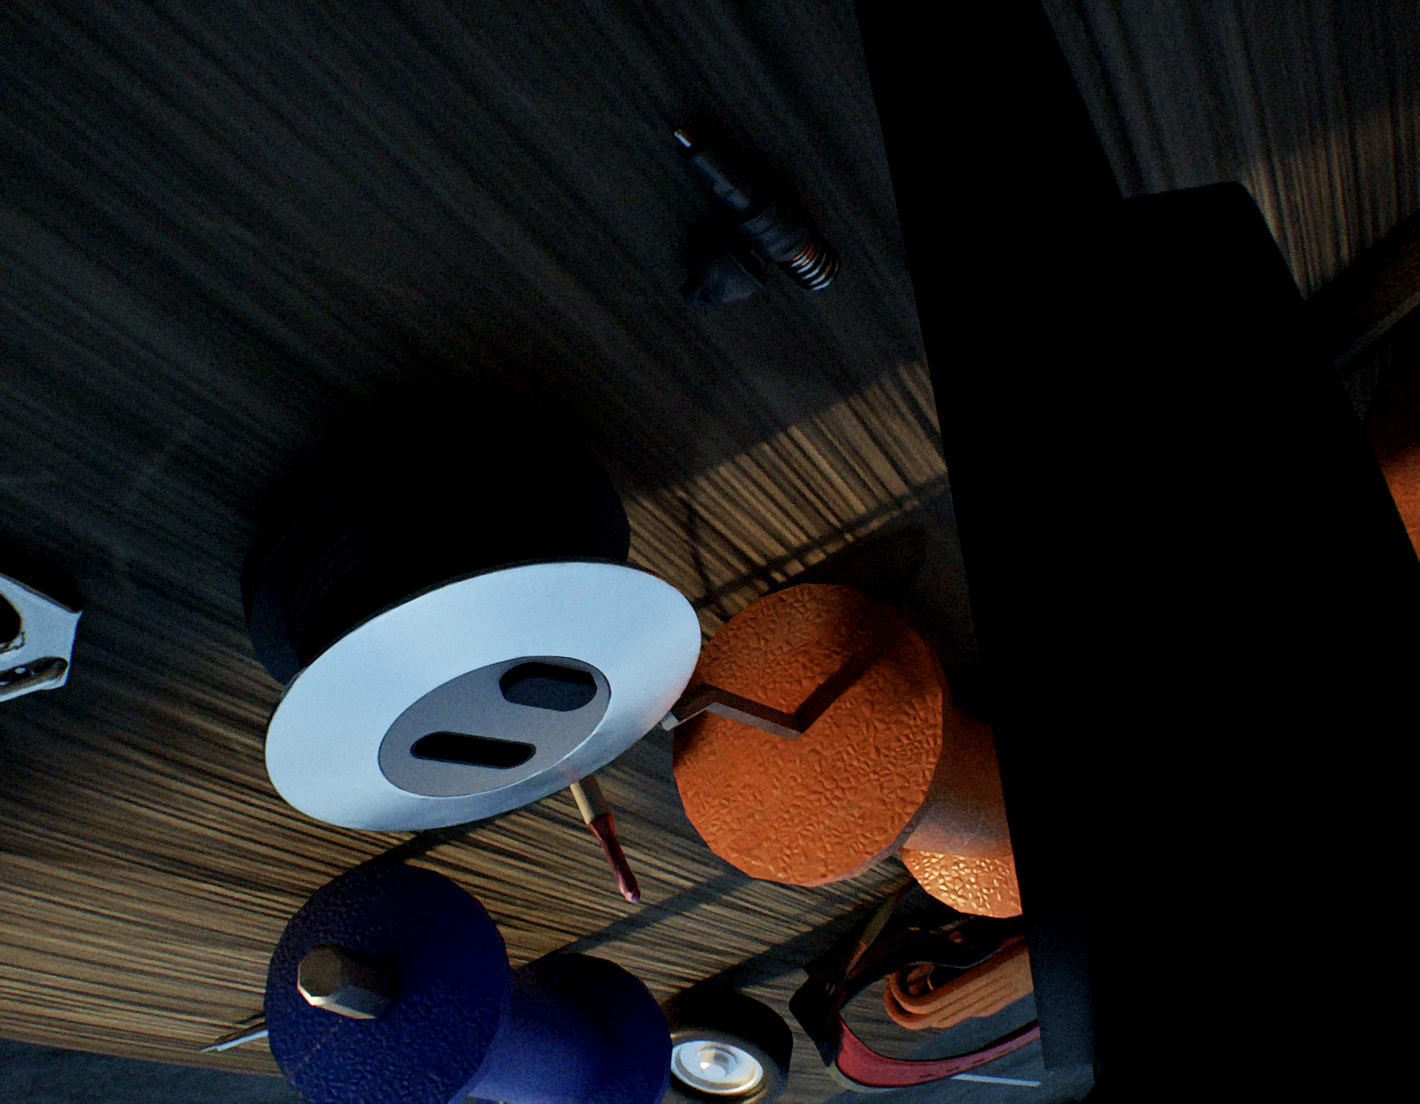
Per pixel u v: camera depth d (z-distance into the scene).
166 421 0.236
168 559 0.263
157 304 0.216
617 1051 0.471
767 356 0.289
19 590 0.243
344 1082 0.362
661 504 0.315
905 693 0.333
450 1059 0.357
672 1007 0.589
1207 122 0.284
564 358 0.265
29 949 0.355
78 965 0.372
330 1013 0.370
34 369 0.214
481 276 0.241
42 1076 2.503
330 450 0.259
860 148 0.253
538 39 0.207
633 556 0.326
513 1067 0.406
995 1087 7.135
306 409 0.248
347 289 0.231
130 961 0.382
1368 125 0.307
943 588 0.401
